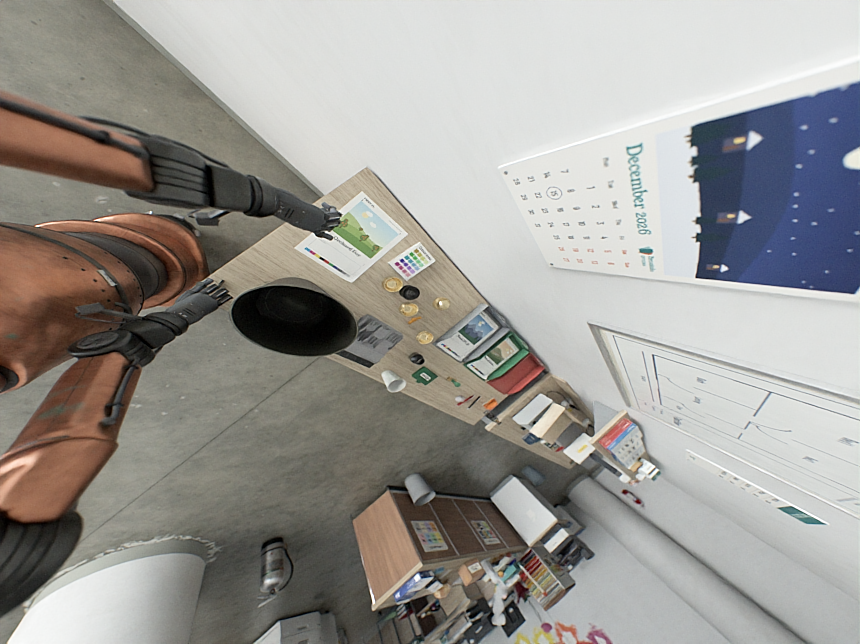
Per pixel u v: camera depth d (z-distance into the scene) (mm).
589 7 226
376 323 963
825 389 413
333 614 3841
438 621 4457
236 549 2358
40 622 1519
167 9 683
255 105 884
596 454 2530
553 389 1877
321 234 456
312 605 3440
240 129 1191
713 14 191
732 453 944
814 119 200
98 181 219
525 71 298
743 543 5305
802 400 477
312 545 2852
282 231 720
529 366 1618
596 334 760
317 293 735
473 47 310
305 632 3228
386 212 824
